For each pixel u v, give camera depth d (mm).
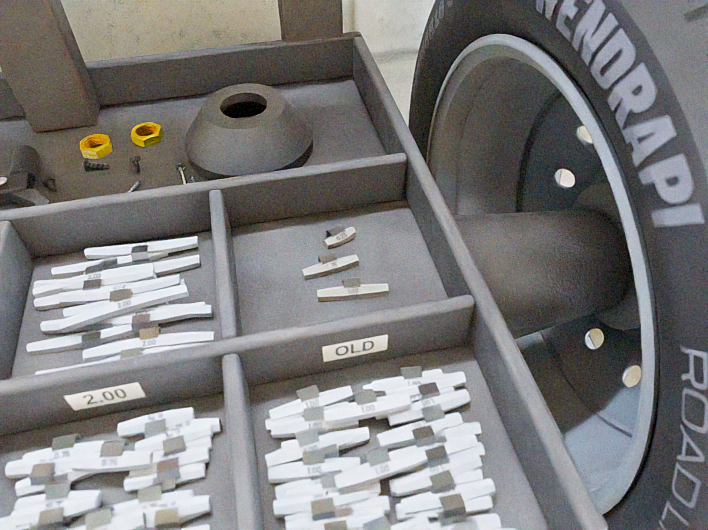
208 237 443
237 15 739
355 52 566
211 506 305
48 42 480
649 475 352
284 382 356
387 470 300
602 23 319
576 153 636
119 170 500
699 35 276
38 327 386
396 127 464
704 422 292
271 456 314
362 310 393
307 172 426
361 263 423
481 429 333
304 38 562
